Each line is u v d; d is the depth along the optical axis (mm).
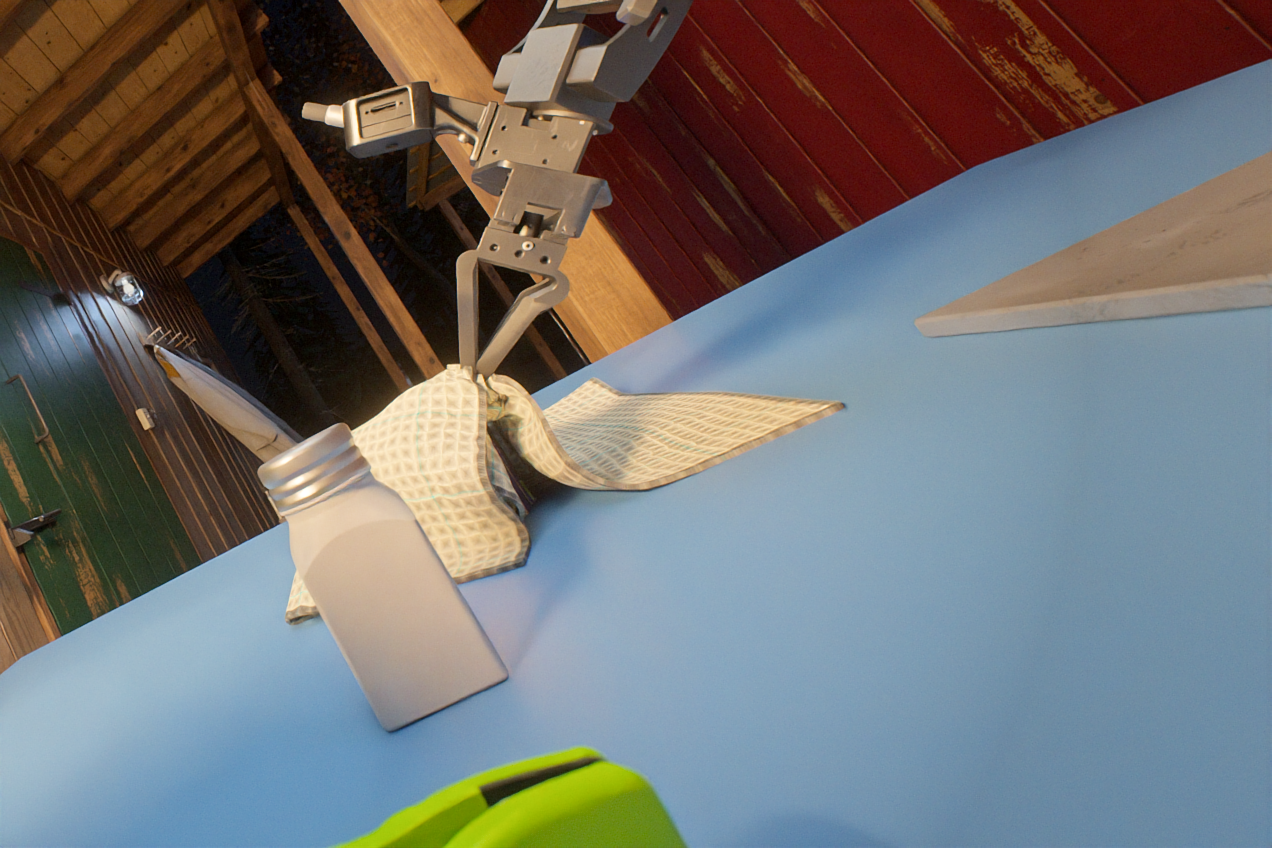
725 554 198
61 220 3019
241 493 3279
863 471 201
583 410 464
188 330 4461
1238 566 110
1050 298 224
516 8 3075
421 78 929
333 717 232
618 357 647
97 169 3252
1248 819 79
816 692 131
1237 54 1112
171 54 3015
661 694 154
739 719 135
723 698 143
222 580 630
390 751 192
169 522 2125
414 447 330
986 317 244
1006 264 310
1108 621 113
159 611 652
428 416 334
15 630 1175
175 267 5565
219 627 453
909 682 122
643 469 298
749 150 2236
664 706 150
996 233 367
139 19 2576
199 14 2893
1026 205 390
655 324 825
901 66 1632
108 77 2877
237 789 219
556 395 627
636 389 472
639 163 2849
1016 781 96
